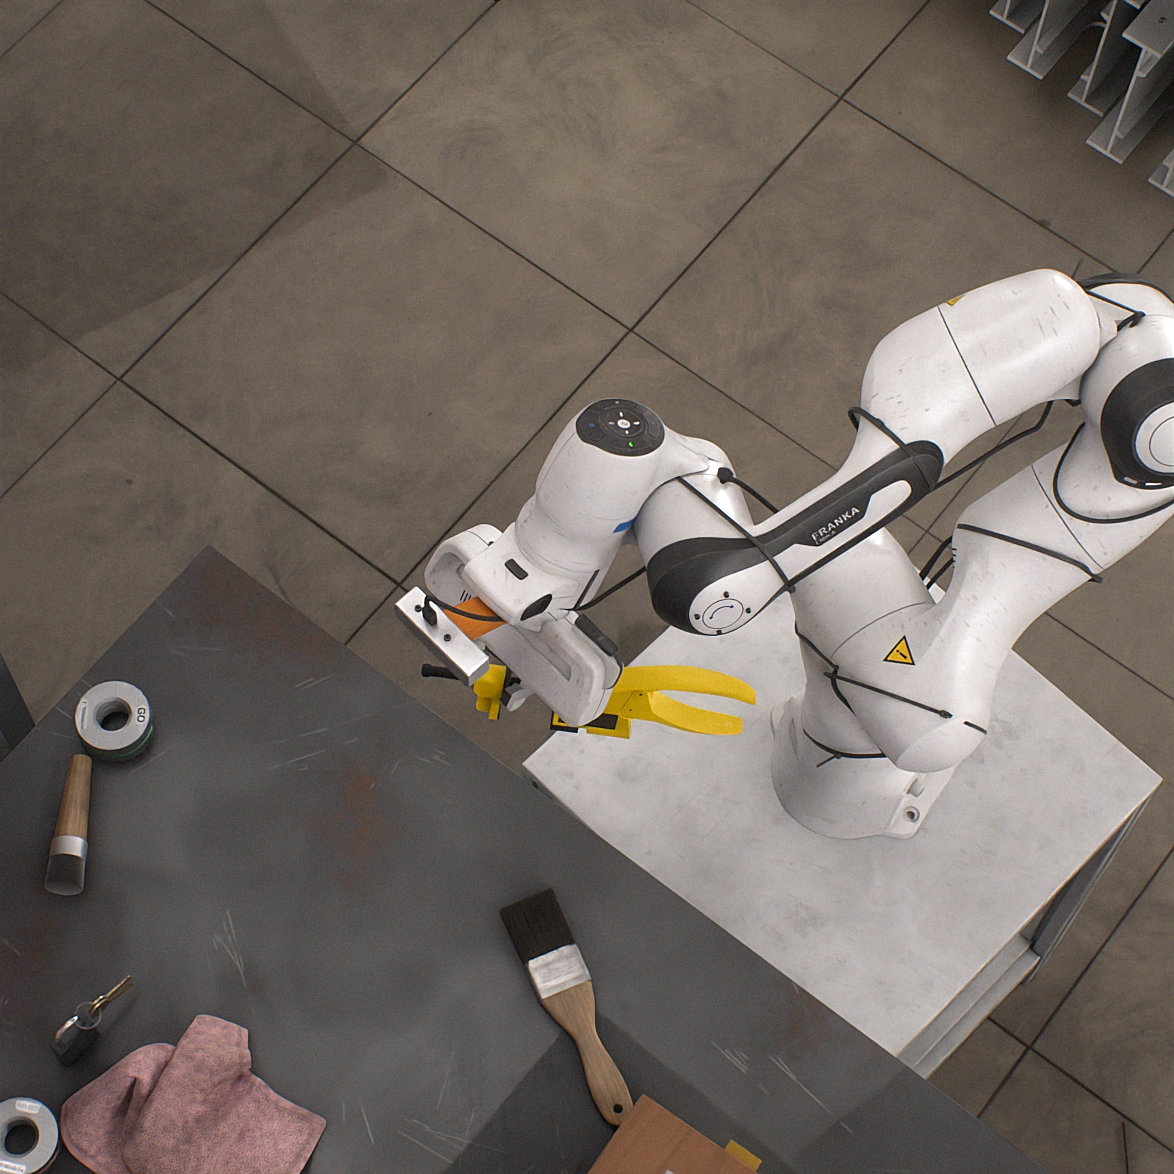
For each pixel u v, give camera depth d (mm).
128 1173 2219
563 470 2064
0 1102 2249
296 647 2438
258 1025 2281
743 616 2070
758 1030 2284
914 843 2519
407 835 2359
